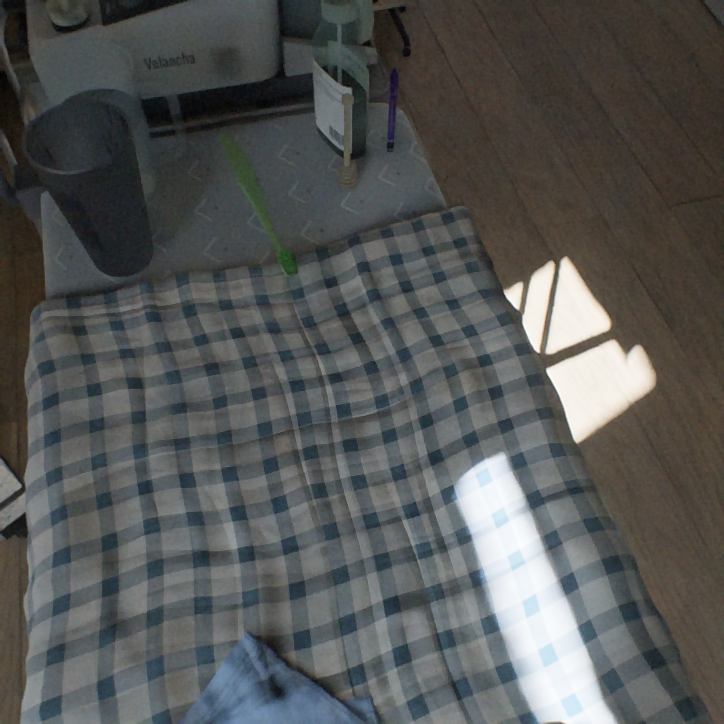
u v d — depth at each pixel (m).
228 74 0.824
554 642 0.529
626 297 1.829
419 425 0.620
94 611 0.529
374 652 0.520
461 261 0.714
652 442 1.612
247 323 0.675
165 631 0.523
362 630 0.531
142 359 0.650
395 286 0.700
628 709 0.503
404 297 0.695
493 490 0.590
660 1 2.524
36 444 0.602
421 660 0.518
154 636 0.522
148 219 0.747
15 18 2.256
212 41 0.787
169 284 0.695
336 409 0.627
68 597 0.534
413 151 0.810
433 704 0.501
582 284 1.849
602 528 0.571
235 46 0.799
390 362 0.655
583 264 1.884
